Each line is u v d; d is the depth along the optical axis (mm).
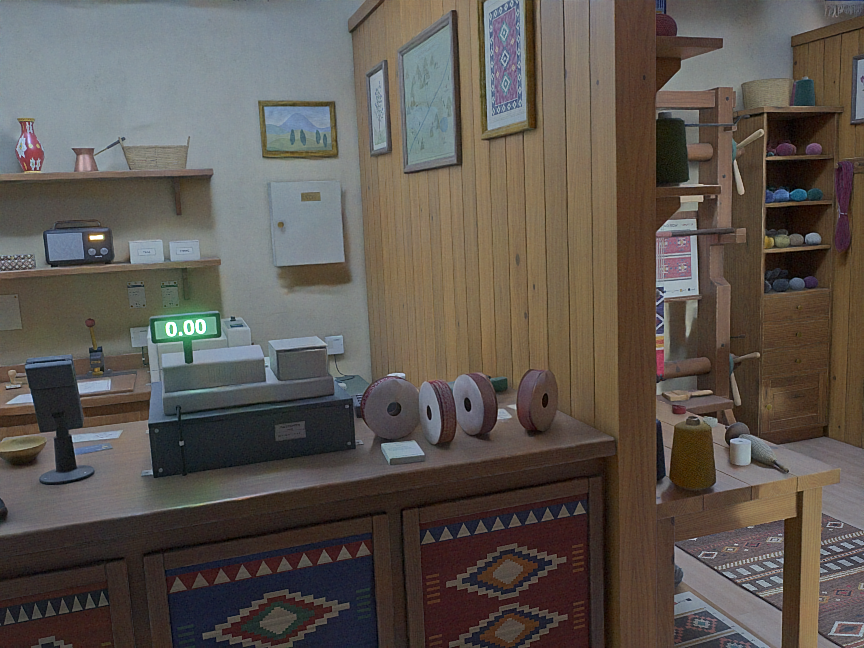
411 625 1615
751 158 4111
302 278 3661
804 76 4368
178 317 1587
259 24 3454
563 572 1736
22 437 1751
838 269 4265
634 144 1608
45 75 3201
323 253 3582
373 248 3568
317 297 3697
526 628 1722
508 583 1692
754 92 4105
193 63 3384
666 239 4087
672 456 1858
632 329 1664
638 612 1765
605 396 1723
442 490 1617
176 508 1393
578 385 1836
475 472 1581
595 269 1714
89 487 1518
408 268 3069
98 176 3089
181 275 3478
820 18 4467
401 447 1640
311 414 1646
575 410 1861
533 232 1989
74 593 1393
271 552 1505
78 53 3231
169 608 1453
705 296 4143
